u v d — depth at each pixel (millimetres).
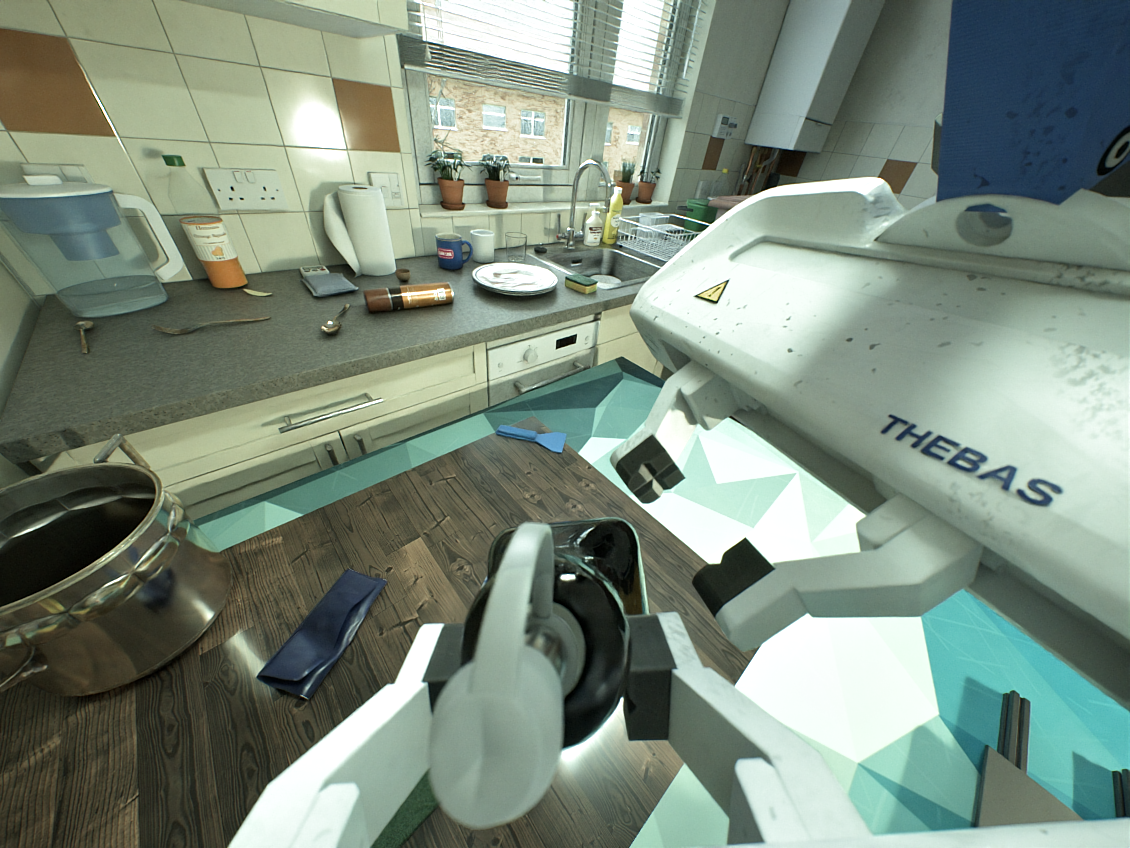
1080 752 515
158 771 412
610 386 1127
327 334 839
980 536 63
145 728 438
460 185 1305
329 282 1011
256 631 527
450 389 1016
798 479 890
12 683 357
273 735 444
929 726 521
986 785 456
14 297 775
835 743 495
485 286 1092
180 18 774
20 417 556
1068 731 534
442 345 887
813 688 544
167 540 438
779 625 86
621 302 1245
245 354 745
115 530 521
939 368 79
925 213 94
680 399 132
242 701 466
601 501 774
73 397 600
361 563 619
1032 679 585
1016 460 63
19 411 565
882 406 81
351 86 993
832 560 76
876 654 590
